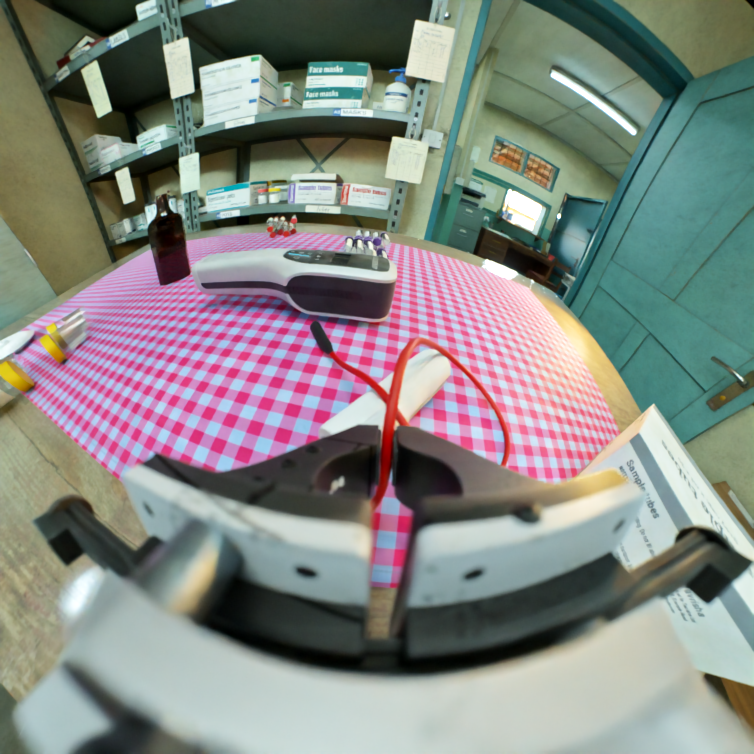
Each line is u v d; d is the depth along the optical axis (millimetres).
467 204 2167
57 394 98
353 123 451
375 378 184
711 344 234
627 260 546
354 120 420
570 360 277
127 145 284
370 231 545
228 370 167
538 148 1529
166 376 151
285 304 238
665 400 414
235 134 438
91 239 458
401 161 447
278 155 661
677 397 361
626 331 627
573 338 348
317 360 188
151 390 138
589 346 353
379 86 400
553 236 2505
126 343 166
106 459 89
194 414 136
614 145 824
